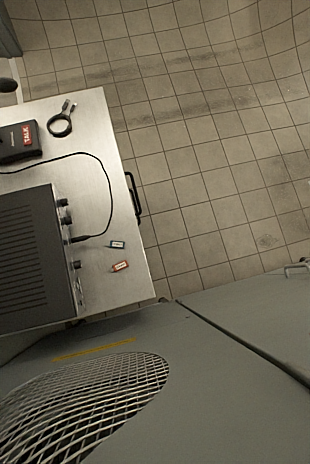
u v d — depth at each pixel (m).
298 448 0.180
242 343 0.368
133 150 1.598
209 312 0.606
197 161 1.605
